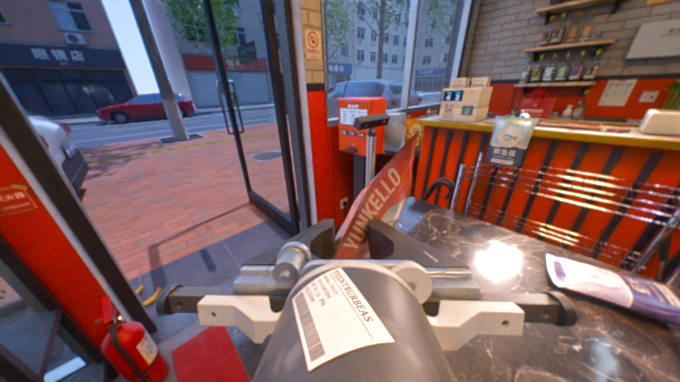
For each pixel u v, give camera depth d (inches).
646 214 30.86
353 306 2.17
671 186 28.64
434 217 33.98
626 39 77.15
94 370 37.86
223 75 80.92
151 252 73.94
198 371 41.62
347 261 3.11
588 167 33.55
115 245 77.92
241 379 40.26
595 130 32.02
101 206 105.82
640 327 18.06
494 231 30.32
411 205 37.61
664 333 17.58
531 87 98.60
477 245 27.81
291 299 2.84
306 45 49.50
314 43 50.69
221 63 79.39
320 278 2.82
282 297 3.76
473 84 43.31
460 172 36.08
